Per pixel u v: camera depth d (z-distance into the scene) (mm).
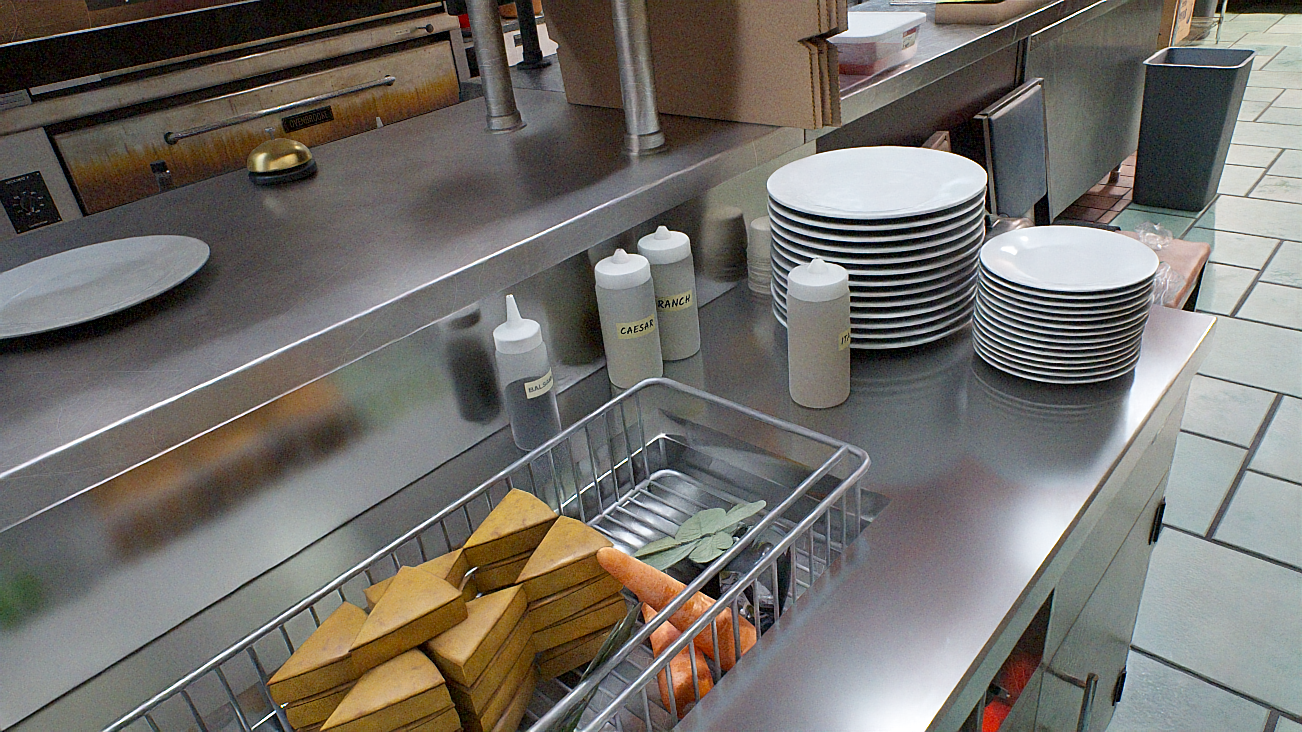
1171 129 3603
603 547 726
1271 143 4330
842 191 1140
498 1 1870
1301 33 6251
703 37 1293
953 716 677
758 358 1154
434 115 1606
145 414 730
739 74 1284
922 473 908
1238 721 1629
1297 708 1639
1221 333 2828
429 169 1288
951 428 972
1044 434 944
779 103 1263
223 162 3084
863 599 765
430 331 952
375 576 859
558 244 1024
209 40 804
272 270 988
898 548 815
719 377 1122
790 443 979
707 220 1260
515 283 994
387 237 1044
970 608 743
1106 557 1047
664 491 1083
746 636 781
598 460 1019
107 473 720
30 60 710
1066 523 821
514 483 969
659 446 1098
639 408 1024
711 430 1025
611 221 1079
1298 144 4277
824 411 1028
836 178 1187
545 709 815
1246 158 4184
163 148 2930
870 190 1132
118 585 776
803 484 818
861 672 697
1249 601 1870
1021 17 1829
